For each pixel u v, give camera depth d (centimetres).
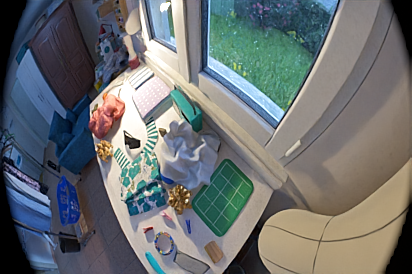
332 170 20.8
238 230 39.3
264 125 34.0
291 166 34.2
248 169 50.6
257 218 41.1
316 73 15.2
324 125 19.3
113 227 96.3
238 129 45.2
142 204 40.9
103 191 114.2
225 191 46.1
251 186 47.0
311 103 18.8
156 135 55.8
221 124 53.3
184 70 47.0
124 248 87.6
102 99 68.7
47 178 86.6
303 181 32.3
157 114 62.4
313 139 23.4
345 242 6.3
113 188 43.0
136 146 51.4
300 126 23.6
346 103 12.7
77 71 144.6
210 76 42.9
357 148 12.4
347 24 5.9
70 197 72.4
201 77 43.6
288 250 19.7
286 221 27.0
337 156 18.3
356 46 6.1
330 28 9.7
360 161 12.0
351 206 15.9
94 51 191.3
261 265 59.8
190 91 53.6
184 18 30.3
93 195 108.2
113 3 66.5
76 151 94.4
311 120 20.4
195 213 42.2
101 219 96.7
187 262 32.5
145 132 57.3
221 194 45.6
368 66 5.6
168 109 64.0
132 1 48.9
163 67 62.3
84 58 148.0
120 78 78.8
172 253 34.3
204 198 44.7
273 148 34.9
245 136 43.9
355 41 5.9
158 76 77.2
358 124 11.1
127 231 35.6
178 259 32.7
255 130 37.4
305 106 20.3
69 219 58.1
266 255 26.5
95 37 174.3
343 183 18.1
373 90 5.9
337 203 21.4
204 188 46.5
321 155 22.8
